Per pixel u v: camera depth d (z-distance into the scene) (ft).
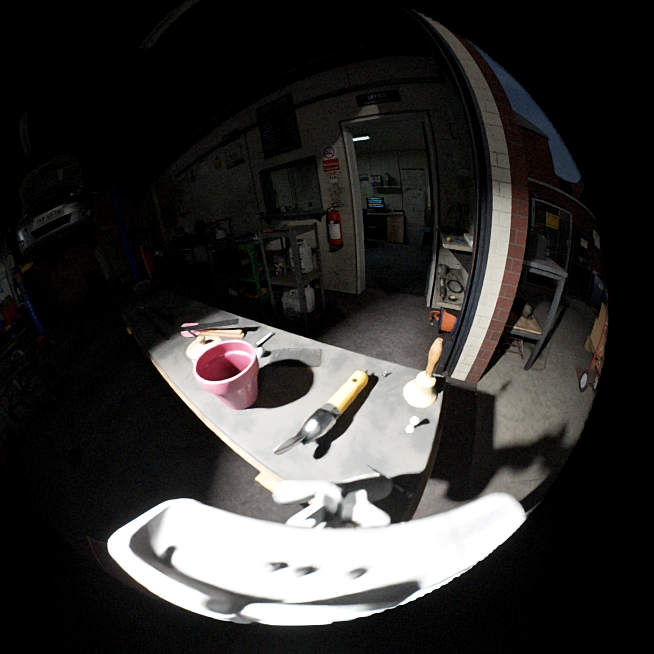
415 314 6.082
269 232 5.377
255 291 8.480
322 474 0.912
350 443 1.059
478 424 2.391
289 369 1.760
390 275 9.200
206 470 2.831
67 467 2.067
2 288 7.608
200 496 2.345
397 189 14.313
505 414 2.209
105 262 18.474
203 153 9.360
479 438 2.146
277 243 9.409
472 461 1.858
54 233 5.528
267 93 5.473
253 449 1.122
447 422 2.750
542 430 1.267
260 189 8.462
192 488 2.474
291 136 6.285
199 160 9.756
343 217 6.901
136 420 3.844
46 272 12.791
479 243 2.435
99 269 18.417
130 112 6.039
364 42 2.469
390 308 6.694
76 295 16.444
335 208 6.911
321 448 1.069
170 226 14.304
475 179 1.963
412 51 1.890
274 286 10.106
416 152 11.579
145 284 12.426
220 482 2.620
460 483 1.642
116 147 9.083
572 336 2.162
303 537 0.183
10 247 4.887
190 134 9.055
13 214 5.474
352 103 4.397
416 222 13.091
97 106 4.296
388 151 12.966
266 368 1.814
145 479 2.491
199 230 11.267
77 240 10.668
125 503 1.884
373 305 7.072
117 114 6.034
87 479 2.042
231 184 9.322
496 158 1.461
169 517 0.194
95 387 4.894
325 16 1.621
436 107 2.987
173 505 0.231
